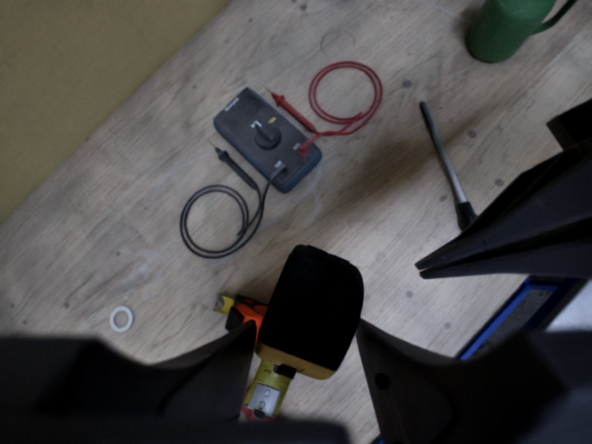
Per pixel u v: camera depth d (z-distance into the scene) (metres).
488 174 0.340
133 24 0.365
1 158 0.361
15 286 0.397
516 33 0.314
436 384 0.063
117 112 0.427
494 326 0.927
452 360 0.072
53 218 0.408
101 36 0.348
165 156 0.402
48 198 0.415
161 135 0.409
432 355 0.080
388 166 0.357
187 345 0.350
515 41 0.325
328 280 0.122
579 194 0.075
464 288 0.321
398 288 0.330
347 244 0.347
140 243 0.383
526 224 0.088
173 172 0.395
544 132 0.340
